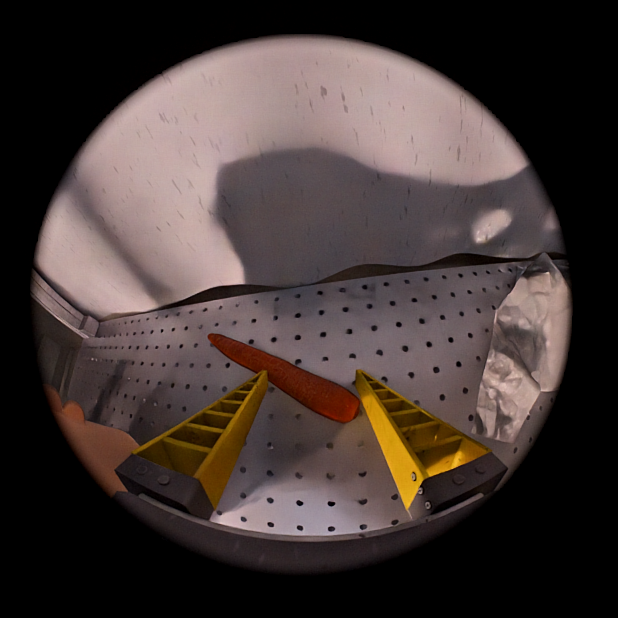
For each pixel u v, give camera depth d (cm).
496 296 16.7
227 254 21.3
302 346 19.2
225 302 24.6
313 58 6.4
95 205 12.4
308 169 13.3
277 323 21.2
